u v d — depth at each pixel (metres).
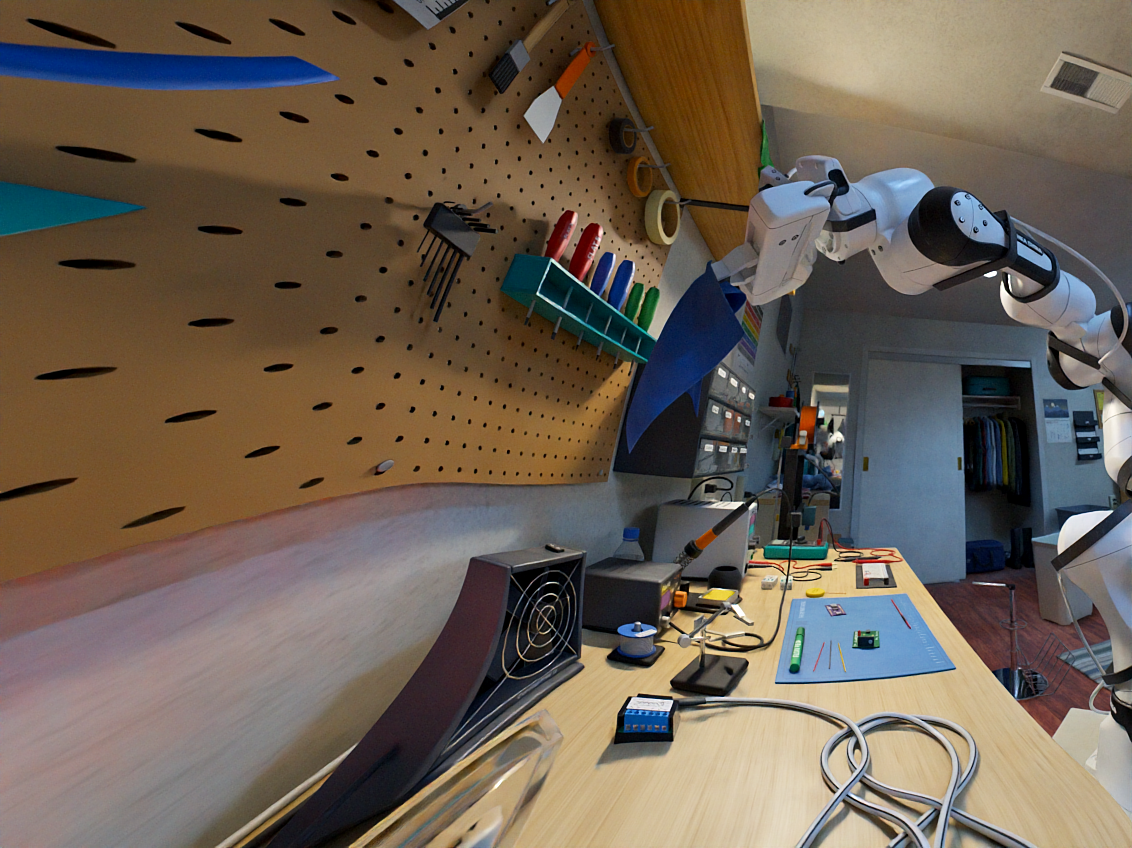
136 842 0.186
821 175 0.409
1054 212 2.241
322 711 0.208
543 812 0.172
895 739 0.280
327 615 0.199
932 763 0.244
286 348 0.161
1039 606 2.218
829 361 3.488
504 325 0.340
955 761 0.239
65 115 0.134
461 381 0.276
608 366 0.562
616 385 0.588
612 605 0.411
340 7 0.166
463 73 0.231
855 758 0.247
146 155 0.139
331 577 0.196
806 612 0.590
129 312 0.140
